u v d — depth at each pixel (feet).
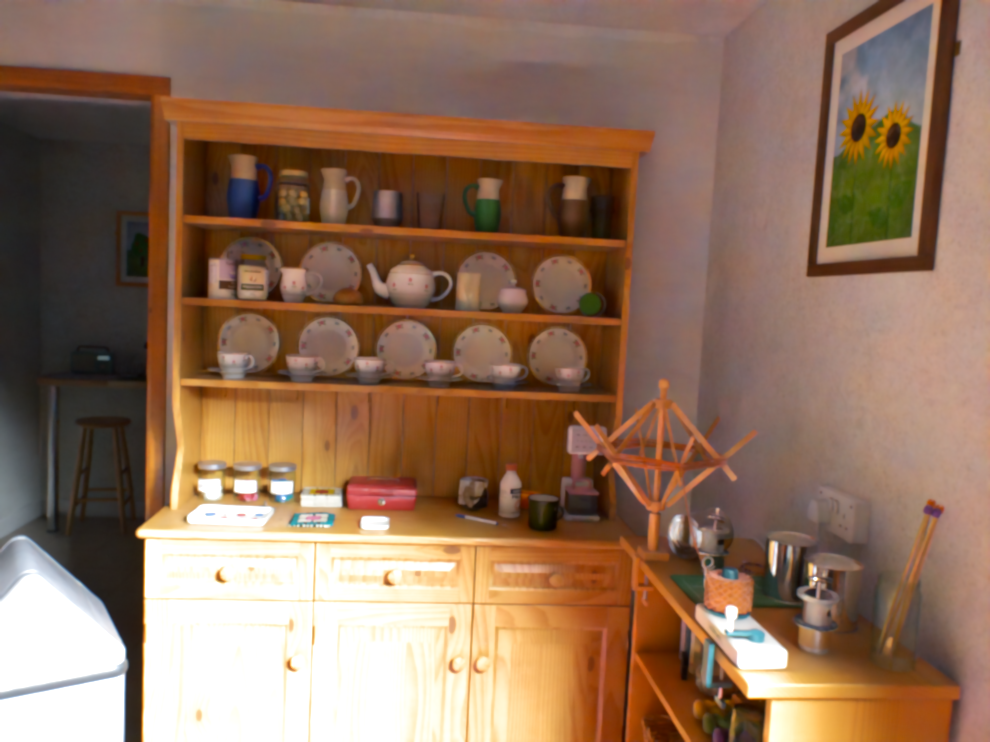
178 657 6.862
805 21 6.444
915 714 4.262
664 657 6.643
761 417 6.949
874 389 5.266
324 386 7.351
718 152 8.220
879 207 5.235
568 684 7.165
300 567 6.861
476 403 8.207
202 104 6.894
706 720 5.420
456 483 8.265
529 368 8.221
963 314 4.440
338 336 7.995
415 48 7.947
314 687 6.967
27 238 15.745
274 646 6.917
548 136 7.233
